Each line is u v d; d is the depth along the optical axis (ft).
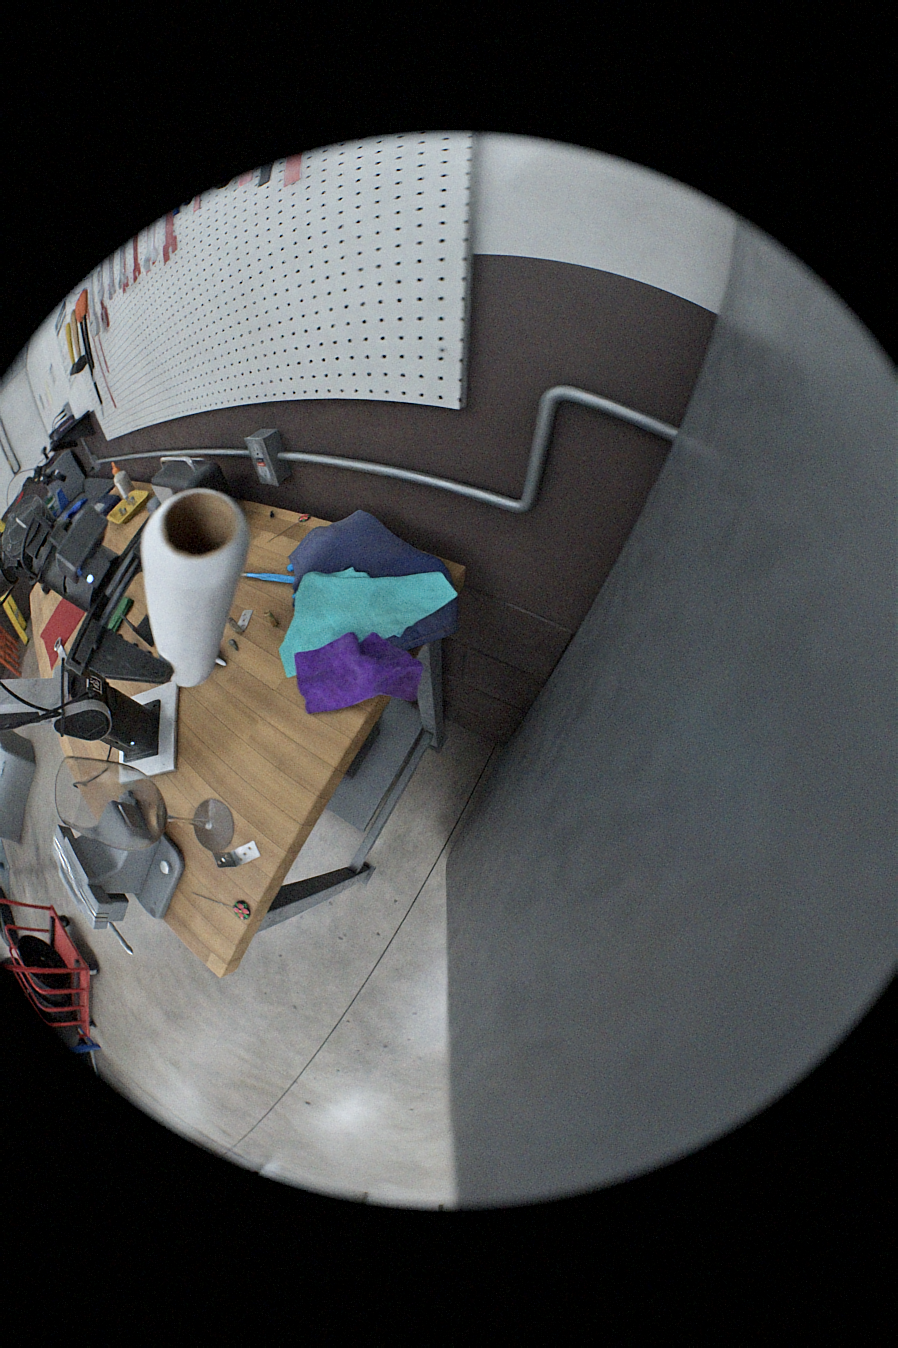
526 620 1.983
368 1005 2.621
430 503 1.572
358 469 1.478
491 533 1.567
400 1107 1.630
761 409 0.204
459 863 1.917
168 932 2.632
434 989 2.792
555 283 0.487
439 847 3.657
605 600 1.144
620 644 0.694
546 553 1.507
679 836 0.209
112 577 0.545
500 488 1.320
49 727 3.767
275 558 1.707
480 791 3.977
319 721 1.290
